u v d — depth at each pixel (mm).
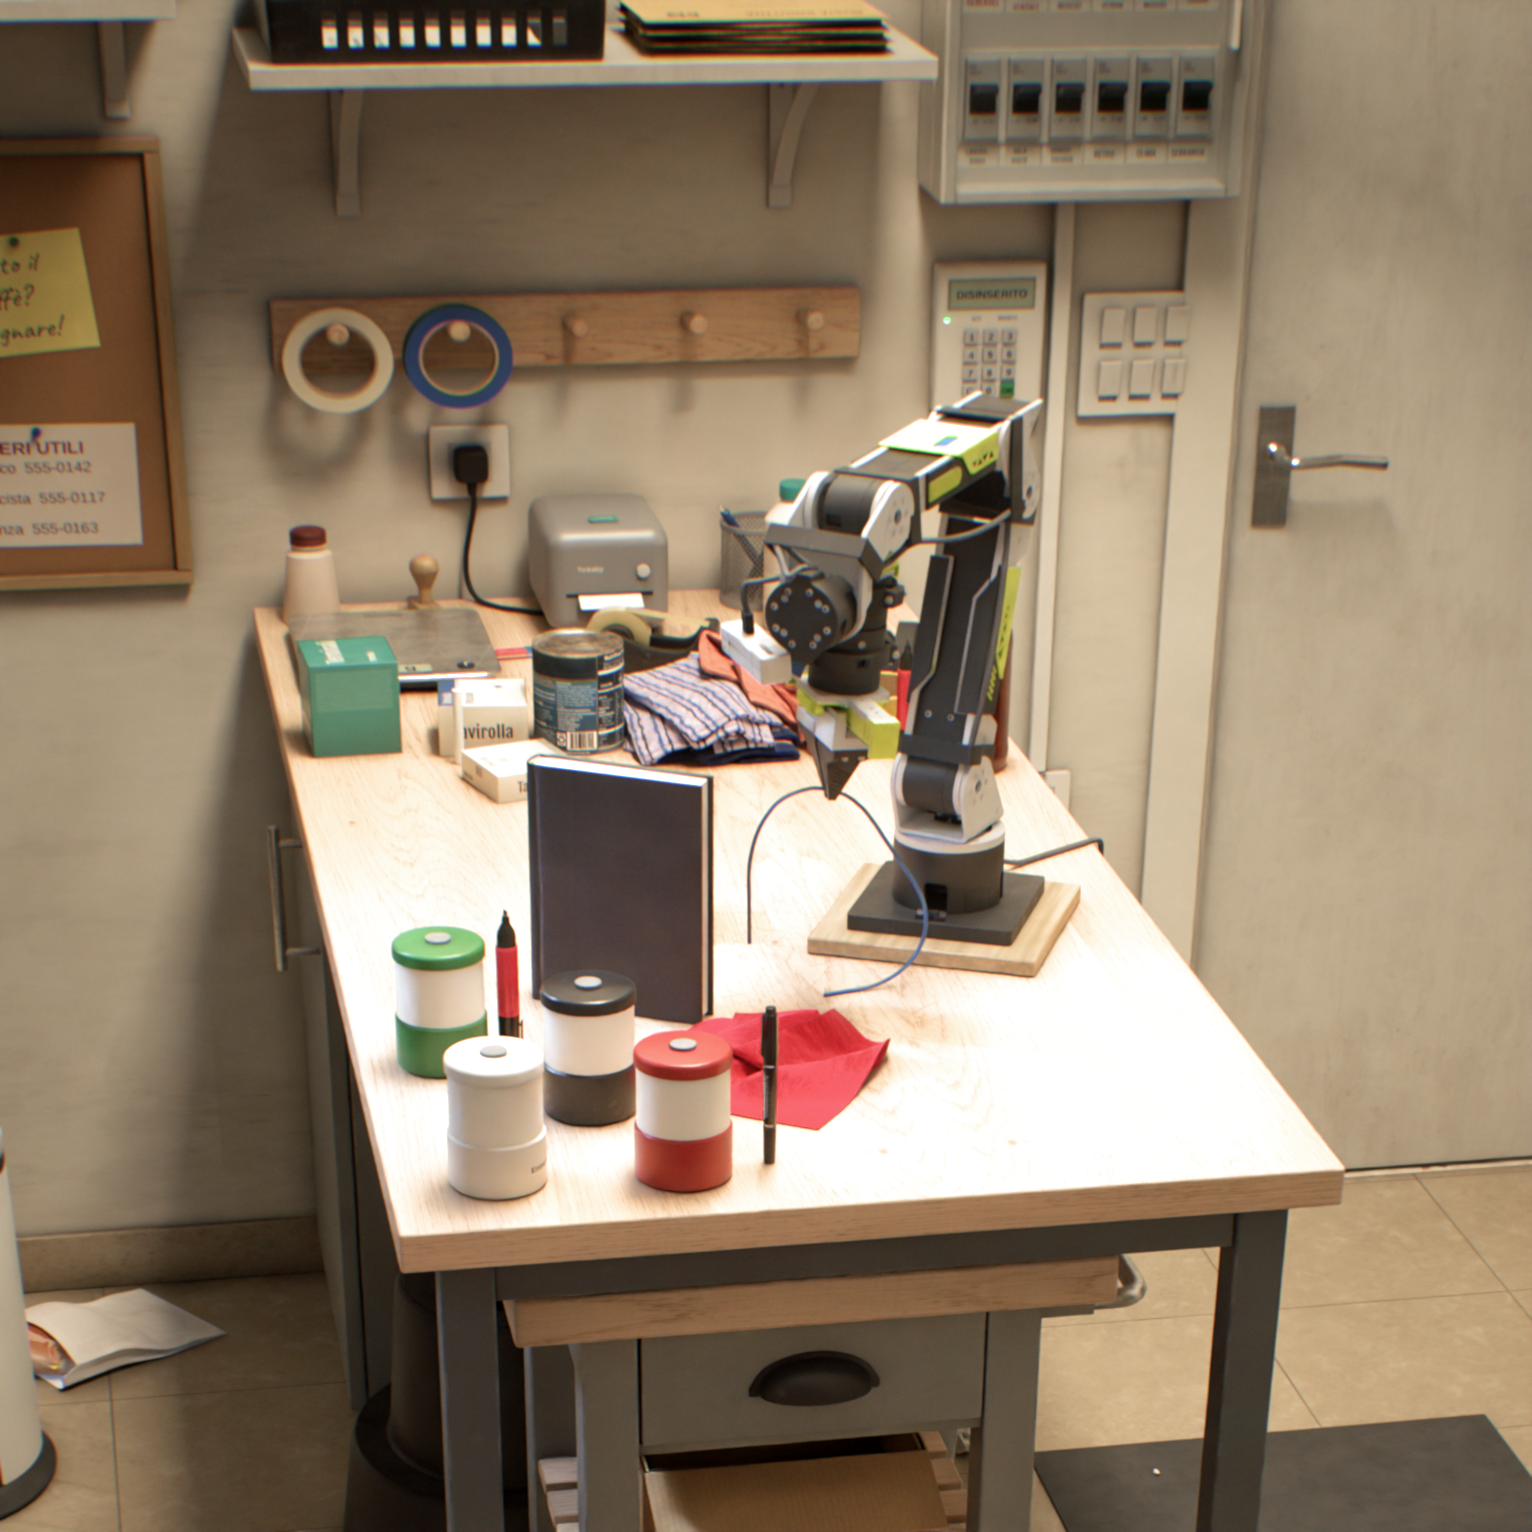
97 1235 4341
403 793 3440
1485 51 3979
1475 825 4485
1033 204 3914
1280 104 3966
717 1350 2849
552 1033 2749
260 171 3742
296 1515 3915
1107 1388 4197
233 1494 3953
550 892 2936
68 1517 3904
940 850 3072
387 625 3844
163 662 3996
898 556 2806
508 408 3921
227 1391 4157
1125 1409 4153
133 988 4193
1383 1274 4467
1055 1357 4262
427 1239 2614
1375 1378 4229
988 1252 2753
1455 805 4465
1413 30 3952
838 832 3364
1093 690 4228
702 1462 3243
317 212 3774
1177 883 4370
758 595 3969
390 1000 2993
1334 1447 4075
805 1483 3029
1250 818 4420
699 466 3996
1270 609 4279
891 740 2802
